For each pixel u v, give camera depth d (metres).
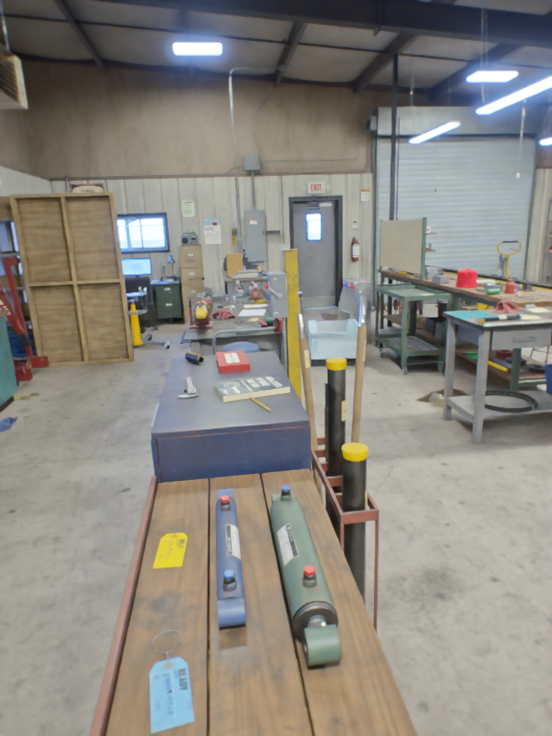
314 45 6.864
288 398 1.631
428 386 4.912
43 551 2.563
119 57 7.977
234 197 8.945
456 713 1.639
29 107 8.244
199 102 8.561
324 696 0.747
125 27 6.520
